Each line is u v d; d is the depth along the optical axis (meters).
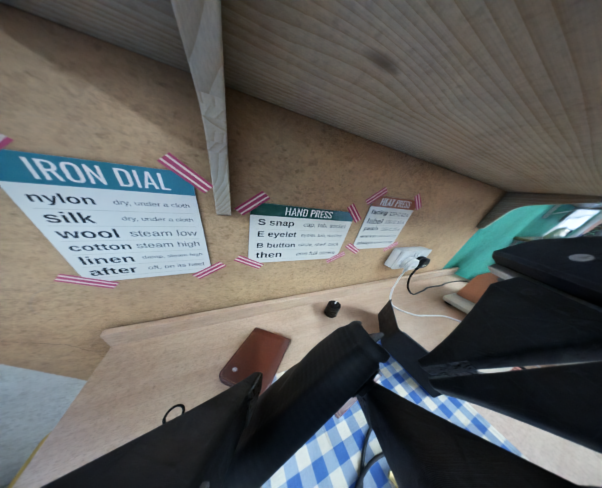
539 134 0.159
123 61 0.126
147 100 0.142
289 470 0.177
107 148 0.150
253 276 0.318
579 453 0.223
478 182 0.421
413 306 0.498
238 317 0.356
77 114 0.133
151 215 0.192
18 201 0.147
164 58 0.126
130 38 0.111
